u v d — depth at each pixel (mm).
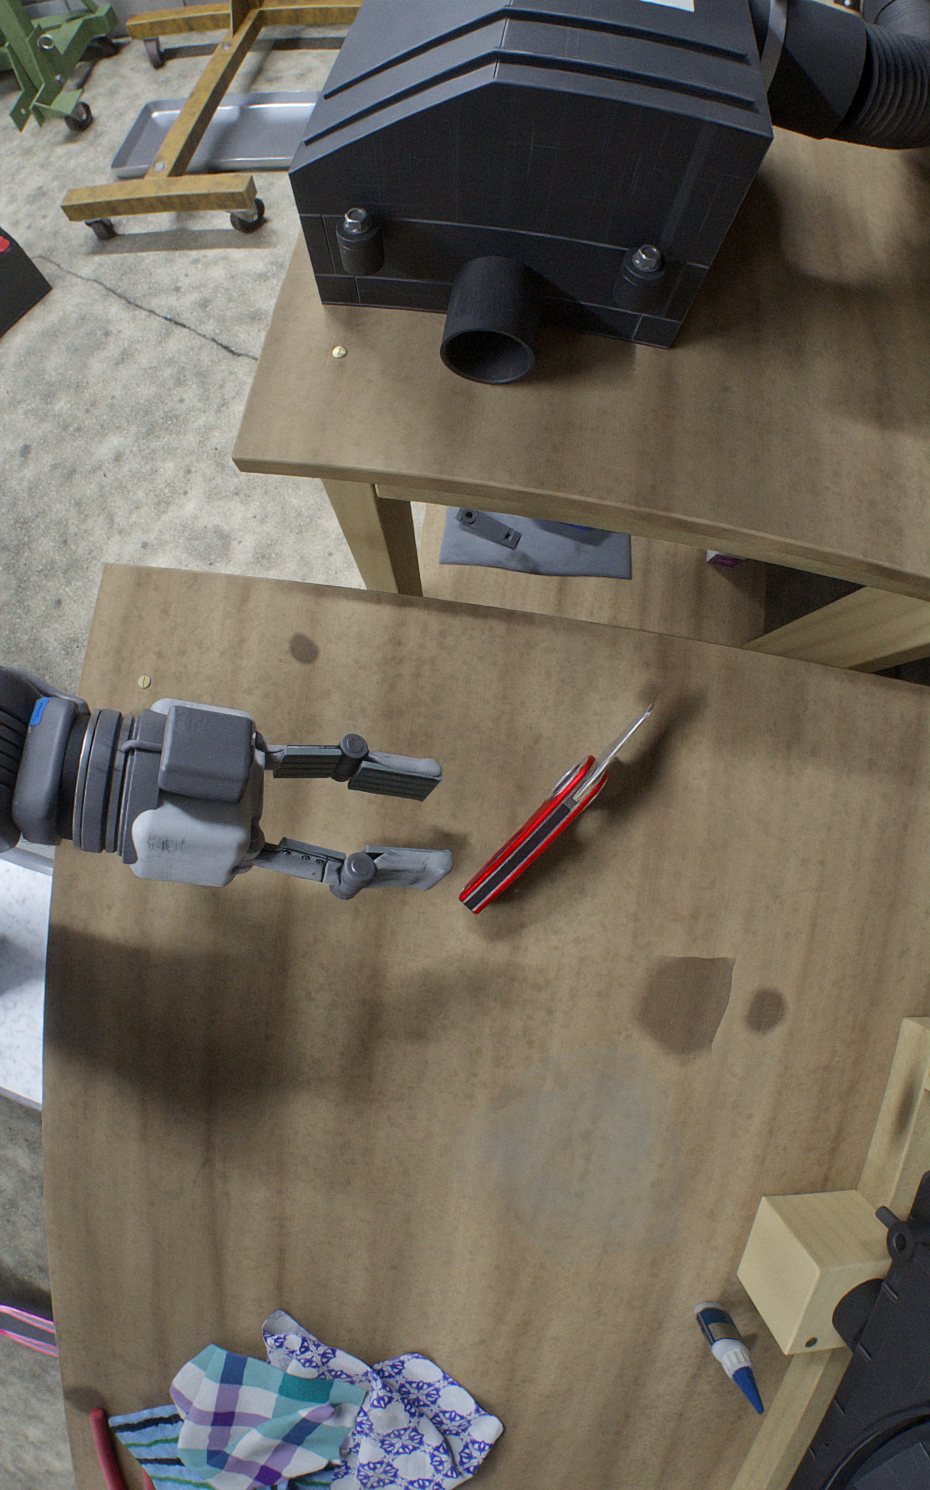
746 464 343
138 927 379
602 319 333
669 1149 367
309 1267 358
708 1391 346
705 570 1014
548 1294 357
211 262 1285
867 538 340
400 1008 376
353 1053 373
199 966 377
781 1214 338
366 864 296
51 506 1232
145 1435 326
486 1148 367
